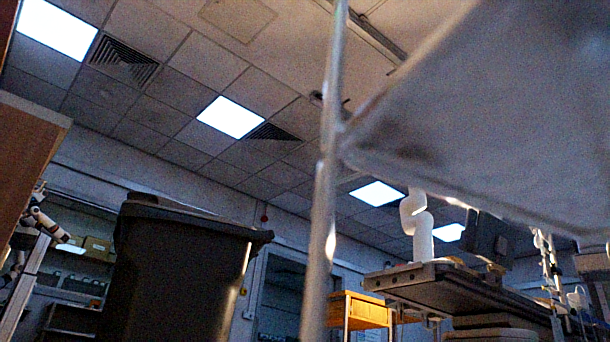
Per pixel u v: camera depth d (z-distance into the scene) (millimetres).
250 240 2456
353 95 4171
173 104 4574
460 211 6192
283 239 6458
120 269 2236
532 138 446
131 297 2126
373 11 3283
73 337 4219
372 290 2025
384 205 6308
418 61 354
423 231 2084
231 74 4071
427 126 445
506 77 373
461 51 352
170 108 4642
